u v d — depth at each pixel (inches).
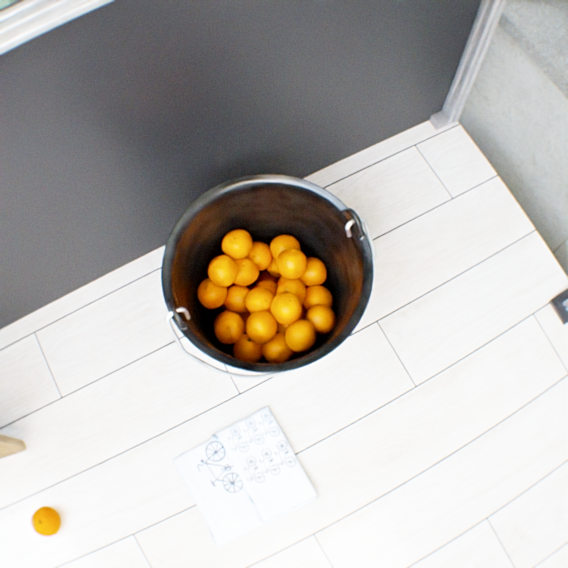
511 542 40.18
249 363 34.79
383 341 45.58
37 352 45.27
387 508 41.39
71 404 43.94
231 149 40.82
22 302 43.99
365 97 43.34
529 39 46.08
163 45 28.86
